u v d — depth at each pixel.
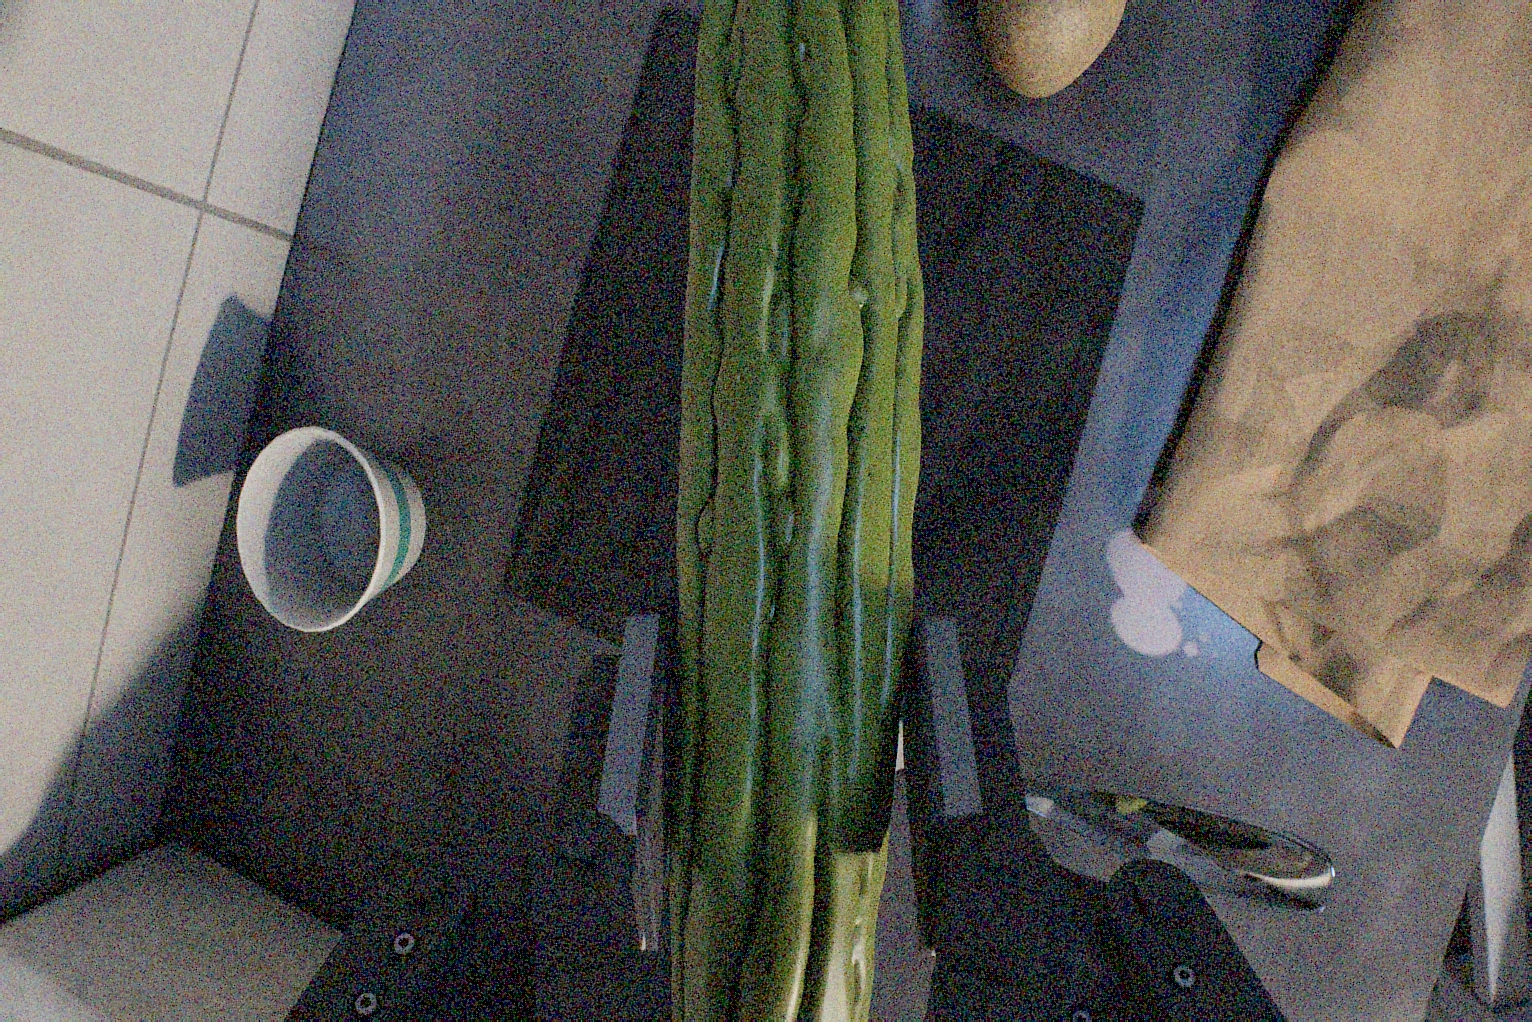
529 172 0.423
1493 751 0.387
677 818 0.179
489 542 0.430
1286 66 0.389
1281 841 0.338
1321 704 0.393
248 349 0.428
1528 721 1.072
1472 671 0.362
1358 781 0.393
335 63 0.430
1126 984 0.139
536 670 0.429
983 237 0.403
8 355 0.307
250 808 0.446
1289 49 0.388
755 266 0.169
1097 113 0.397
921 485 0.408
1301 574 0.378
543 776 0.430
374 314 0.433
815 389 0.168
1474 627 0.361
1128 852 0.357
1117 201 0.397
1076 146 0.399
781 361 0.170
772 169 0.171
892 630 0.175
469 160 0.426
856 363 0.169
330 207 0.433
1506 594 0.359
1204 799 0.400
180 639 0.436
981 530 0.406
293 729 0.442
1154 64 0.394
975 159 0.402
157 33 0.330
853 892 0.171
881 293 0.172
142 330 0.363
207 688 0.446
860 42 0.177
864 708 0.170
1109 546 0.402
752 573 0.168
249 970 0.387
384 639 0.436
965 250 0.404
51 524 0.344
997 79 0.401
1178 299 0.396
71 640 0.369
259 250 0.417
